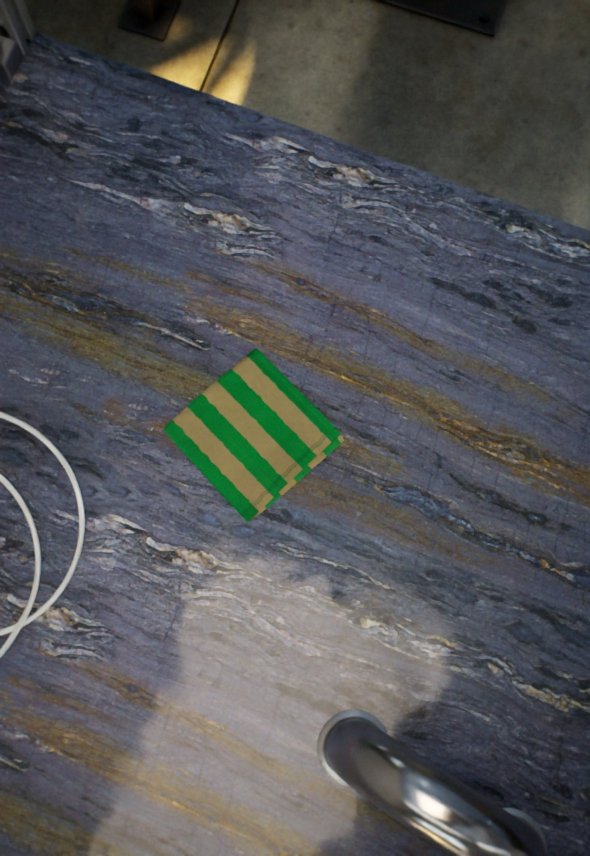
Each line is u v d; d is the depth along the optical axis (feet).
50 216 3.176
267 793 2.794
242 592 2.918
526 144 6.504
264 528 2.961
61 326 3.094
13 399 3.040
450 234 3.178
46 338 3.085
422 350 3.090
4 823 2.769
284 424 3.018
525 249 3.169
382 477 2.999
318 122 6.523
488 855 2.441
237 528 2.960
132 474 2.993
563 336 3.105
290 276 3.140
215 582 2.924
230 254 3.154
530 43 6.671
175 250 3.155
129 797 2.788
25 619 2.867
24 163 3.216
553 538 2.964
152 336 3.090
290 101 6.555
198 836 2.767
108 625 2.893
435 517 2.974
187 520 2.964
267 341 3.091
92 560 2.934
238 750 2.819
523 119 6.545
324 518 2.970
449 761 2.819
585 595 2.927
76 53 3.307
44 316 3.101
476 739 2.833
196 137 3.244
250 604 2.911
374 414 3.043
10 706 2.839
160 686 2.856
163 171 3.215
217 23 6.679
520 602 2.921
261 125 3.256
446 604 2.917
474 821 2.436
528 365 3.083
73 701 2.844
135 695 2.850
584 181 6.450
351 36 6.668
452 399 3.056
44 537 2.948
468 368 3.079
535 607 2.918
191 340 3.089
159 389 3.053
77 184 3.202
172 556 2.939
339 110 6.544
